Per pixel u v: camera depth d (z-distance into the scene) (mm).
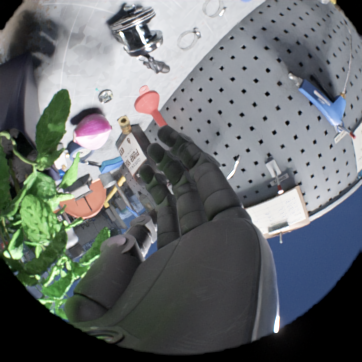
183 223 60
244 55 210
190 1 106
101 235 63
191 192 78
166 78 264
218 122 292
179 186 87
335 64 79
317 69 120
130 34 121
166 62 216
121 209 4792
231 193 50
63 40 65
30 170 56
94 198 595
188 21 144
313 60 118
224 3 122
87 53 105
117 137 356
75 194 351
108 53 127
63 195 64
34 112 54
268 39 164
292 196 209
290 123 196
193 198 73
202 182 64
